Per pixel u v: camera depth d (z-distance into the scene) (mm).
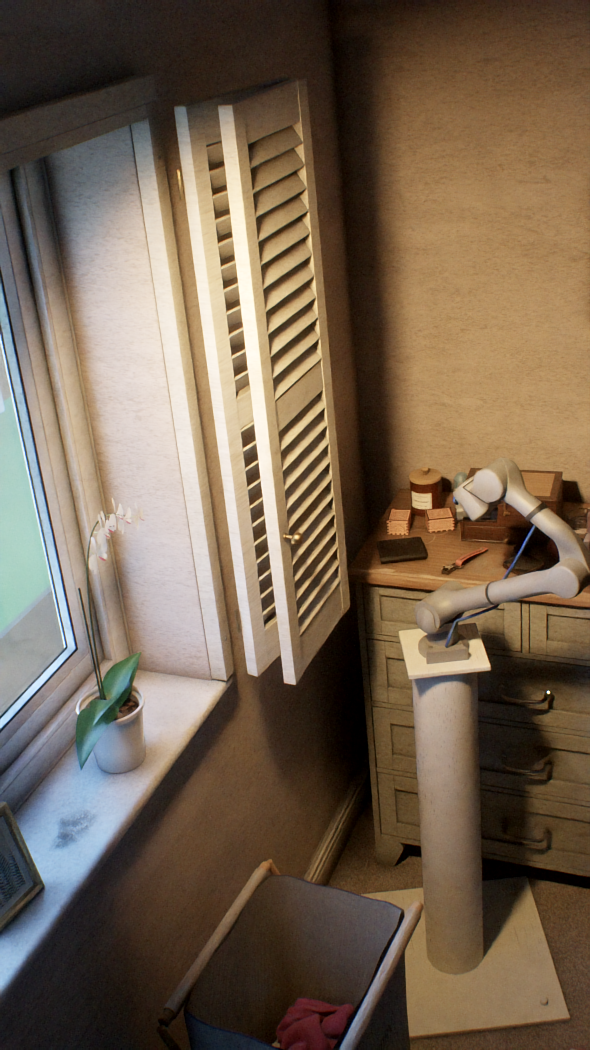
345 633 3167
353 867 3203
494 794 2956
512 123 2652
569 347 2842
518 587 2253
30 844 1989
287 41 2466
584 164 2637
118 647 2376
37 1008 1854
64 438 2153
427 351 2978
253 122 1909
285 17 2445
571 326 2817
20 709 2135
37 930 1811
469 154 2718
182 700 2328
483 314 2882
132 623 2387
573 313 2801
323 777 3096
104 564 2297
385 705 2952
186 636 2351
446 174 2758
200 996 2087
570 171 2655
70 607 2264
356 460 3132
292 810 2893
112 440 2197
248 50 2290
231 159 1873
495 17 2561
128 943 2131
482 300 2867
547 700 2747
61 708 2227
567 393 2897
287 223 2067
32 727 2148
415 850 3240
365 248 2913
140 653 2208
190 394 2109
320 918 2291
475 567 2752
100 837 1990
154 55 1949
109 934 2061
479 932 2806
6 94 1584
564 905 3010
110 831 2002
